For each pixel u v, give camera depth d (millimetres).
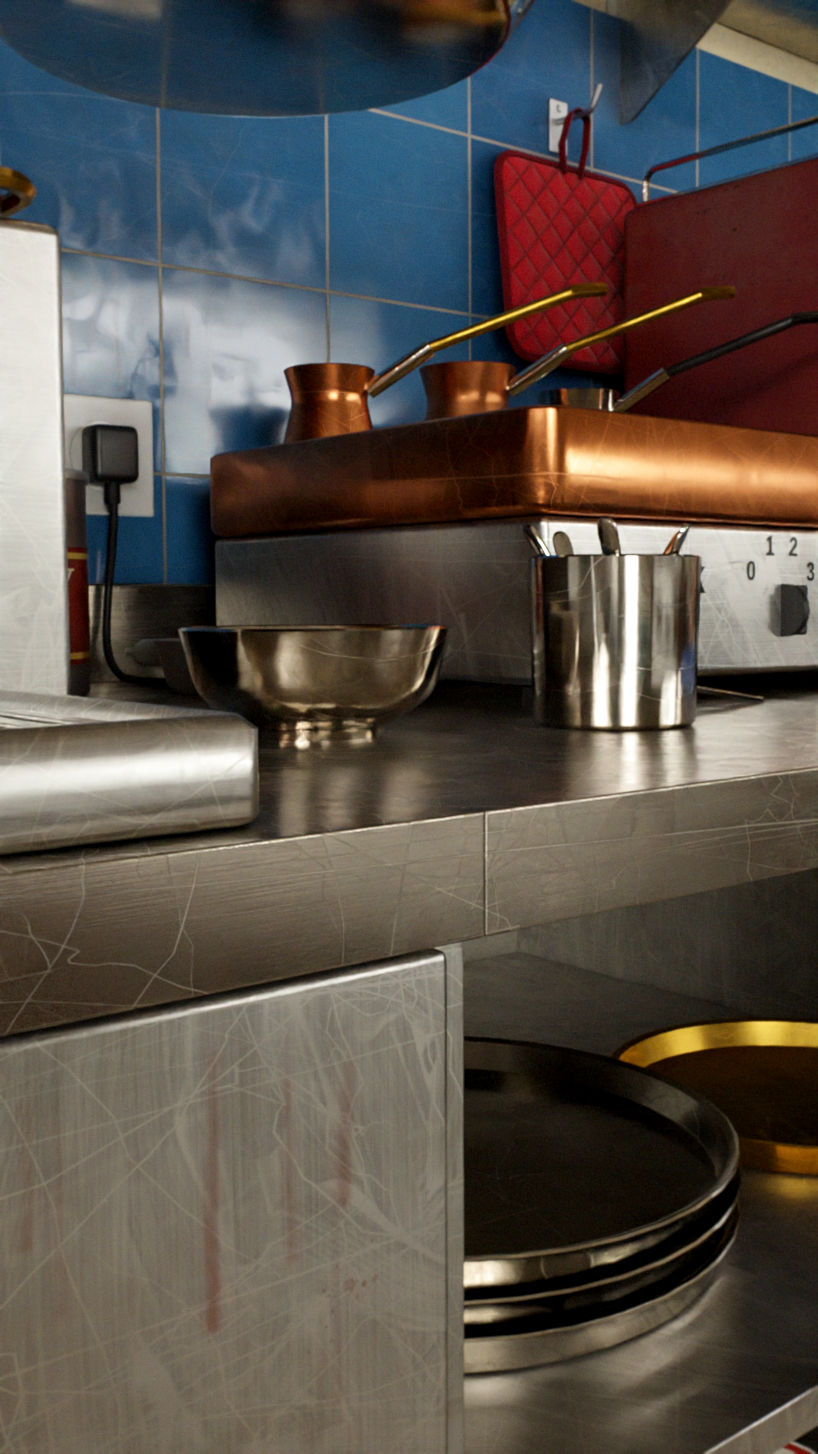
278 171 1081
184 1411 349
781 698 811
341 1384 381
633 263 1236
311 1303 372
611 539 603
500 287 1231
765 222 1127
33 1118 319
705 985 1123
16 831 315
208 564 1065
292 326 1098
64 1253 326
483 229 1215
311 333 1110
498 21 692
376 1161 383
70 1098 324
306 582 888
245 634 550
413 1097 390
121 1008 318
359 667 553
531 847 396
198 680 580
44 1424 325
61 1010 308
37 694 438
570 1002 1124
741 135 1424
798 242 1105
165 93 788
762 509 827
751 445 817
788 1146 770
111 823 330
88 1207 329
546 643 627
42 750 318
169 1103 341
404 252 1163
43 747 318
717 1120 725
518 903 394
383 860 363
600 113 1295
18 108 947
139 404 1018
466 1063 857
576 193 1255
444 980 395
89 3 666
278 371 1093
